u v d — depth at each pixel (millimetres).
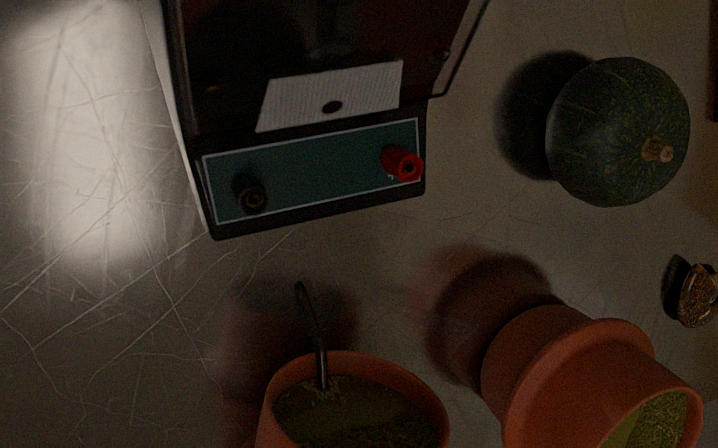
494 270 315
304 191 239
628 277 355
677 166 269
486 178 292
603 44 289
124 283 245
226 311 267
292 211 239
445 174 283
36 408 250
